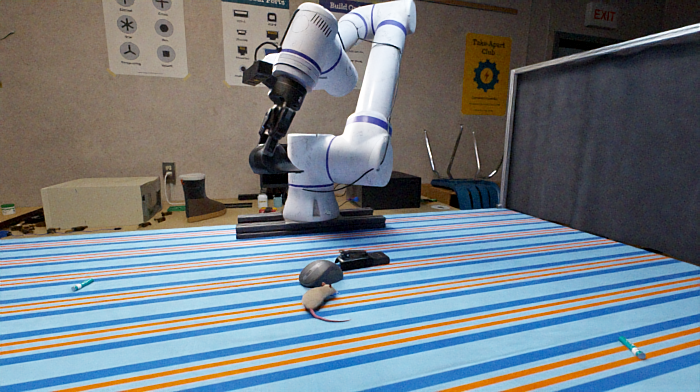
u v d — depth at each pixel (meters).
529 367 0.470
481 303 0.649
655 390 0.430
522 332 0.554
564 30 2.954
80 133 2.023
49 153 1.994
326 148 1.024
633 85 1.004
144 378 0.440
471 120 2.824
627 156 1.022
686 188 0.889
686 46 0.882
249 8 2.181
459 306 0.636
